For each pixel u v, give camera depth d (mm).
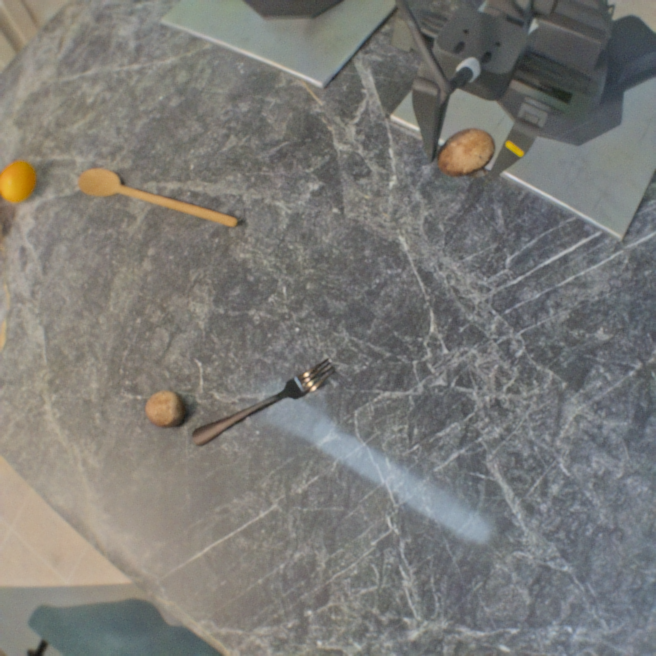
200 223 877
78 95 976
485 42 343
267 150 911
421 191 878
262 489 757
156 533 741
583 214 845
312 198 881
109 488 760
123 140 934
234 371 806
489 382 790
